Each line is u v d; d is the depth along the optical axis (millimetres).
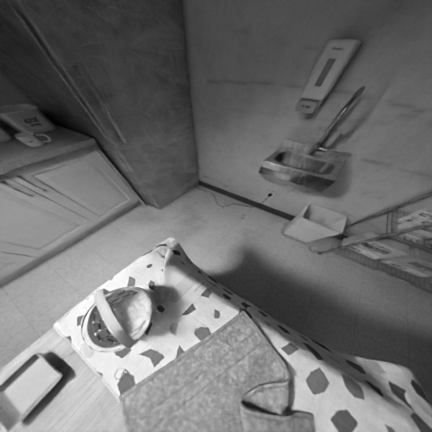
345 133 742
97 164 981
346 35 521
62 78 567
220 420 234
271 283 1124
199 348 293
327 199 1110
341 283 1136
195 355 286
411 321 986
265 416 228
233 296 415
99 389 259
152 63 706
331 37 540
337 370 288
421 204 828
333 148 822
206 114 1041
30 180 779
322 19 520
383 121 644
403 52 494
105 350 243
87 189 1034
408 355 875
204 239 1365
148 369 275
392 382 309
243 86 797
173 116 972
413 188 787
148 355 287
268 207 1549
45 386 256
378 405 253
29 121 803
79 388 259
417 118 591
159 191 1346
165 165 1197
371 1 454
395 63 518
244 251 1294
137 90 729
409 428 238
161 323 321
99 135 810
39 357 270
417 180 751
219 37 688
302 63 626
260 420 226
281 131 885
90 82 555
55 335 305
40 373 266
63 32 476
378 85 574
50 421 236
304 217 1329
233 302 369
